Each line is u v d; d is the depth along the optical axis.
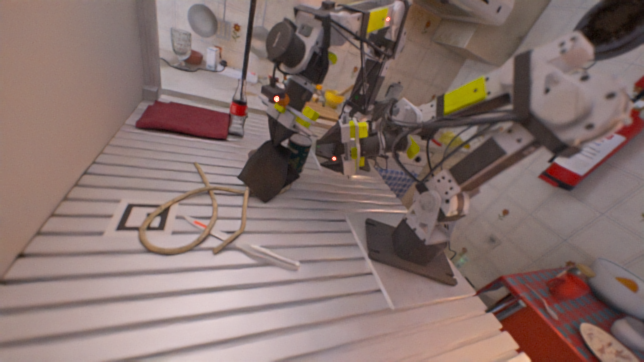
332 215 0.574
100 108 0.474
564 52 0.291
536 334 0.693
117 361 0.254
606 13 1.123
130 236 0.365
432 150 1.500
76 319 0.267
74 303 0.283
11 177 0.278
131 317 0.285
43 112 0.322
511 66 0.332
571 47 0.287
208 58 1.218
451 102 0.414
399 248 0.497
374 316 0.395
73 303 0.282
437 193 0.439
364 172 0.805
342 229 0.544
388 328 0.384
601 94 0.265
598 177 1.140
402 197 1.752
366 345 0.352
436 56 1.719
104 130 0.497
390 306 0.415
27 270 0.288
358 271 0.460
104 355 0.251
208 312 0.317
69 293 0.284
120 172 0.462
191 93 0.914
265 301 0.354
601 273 0.939
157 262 0.347
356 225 0.557
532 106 0.313
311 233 0.515
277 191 0.549
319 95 1.375
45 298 0.273
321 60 0.470
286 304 0.370
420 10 1.487
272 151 0.549
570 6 1.278
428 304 0.466
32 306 0.266
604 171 1.124
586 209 1.169
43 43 0.313
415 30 1.558
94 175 0.445
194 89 0.956
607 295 0.917
